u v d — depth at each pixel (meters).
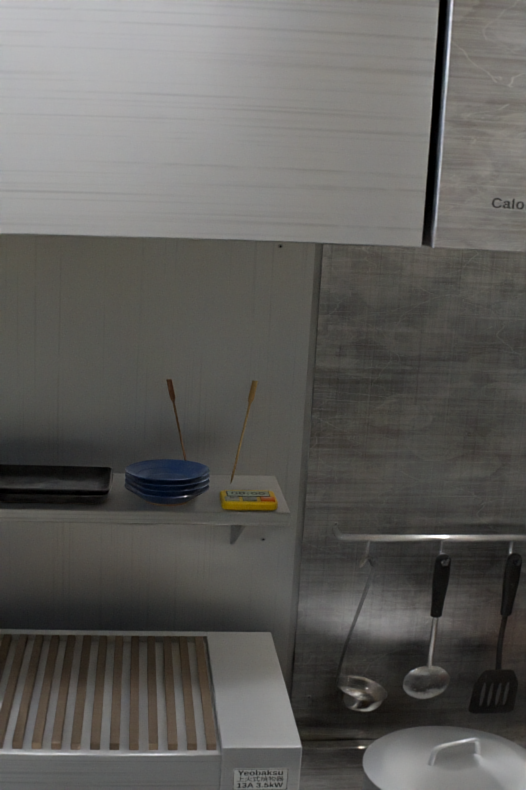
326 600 1.795
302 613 1.797
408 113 0.982
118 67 0.949
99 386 1.676
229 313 1.665
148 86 0.956
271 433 1.718
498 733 1.892
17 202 0.971
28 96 0.949
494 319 1.701
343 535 1.726
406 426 1.732
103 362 1.667
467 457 1.754
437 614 1.750
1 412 1.672
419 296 1.682
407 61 0.970
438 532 1.783
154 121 0.964
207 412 1.701
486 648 1.845
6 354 1.651
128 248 1.627
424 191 1.001
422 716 1.868
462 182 1.001
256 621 1.797
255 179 0.985
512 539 1.749
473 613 1.826
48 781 1.355
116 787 1.365
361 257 1.659
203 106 0.965
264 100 0.968
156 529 1.741
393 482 1.754
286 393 1.704
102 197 0.977
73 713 1.454
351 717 1.856
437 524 1.779
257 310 1.668
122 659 1.608
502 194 1.007
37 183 0.969
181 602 1.777
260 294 1.662
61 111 0.955
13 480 1.588
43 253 1.618
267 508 1.543
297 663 1.820
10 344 1.647
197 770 1.369
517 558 1.733
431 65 0.973
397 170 0.994
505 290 1.691
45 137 0.959
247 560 1.768
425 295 1.682
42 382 1.666
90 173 0.971
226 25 0.948
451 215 1.008
